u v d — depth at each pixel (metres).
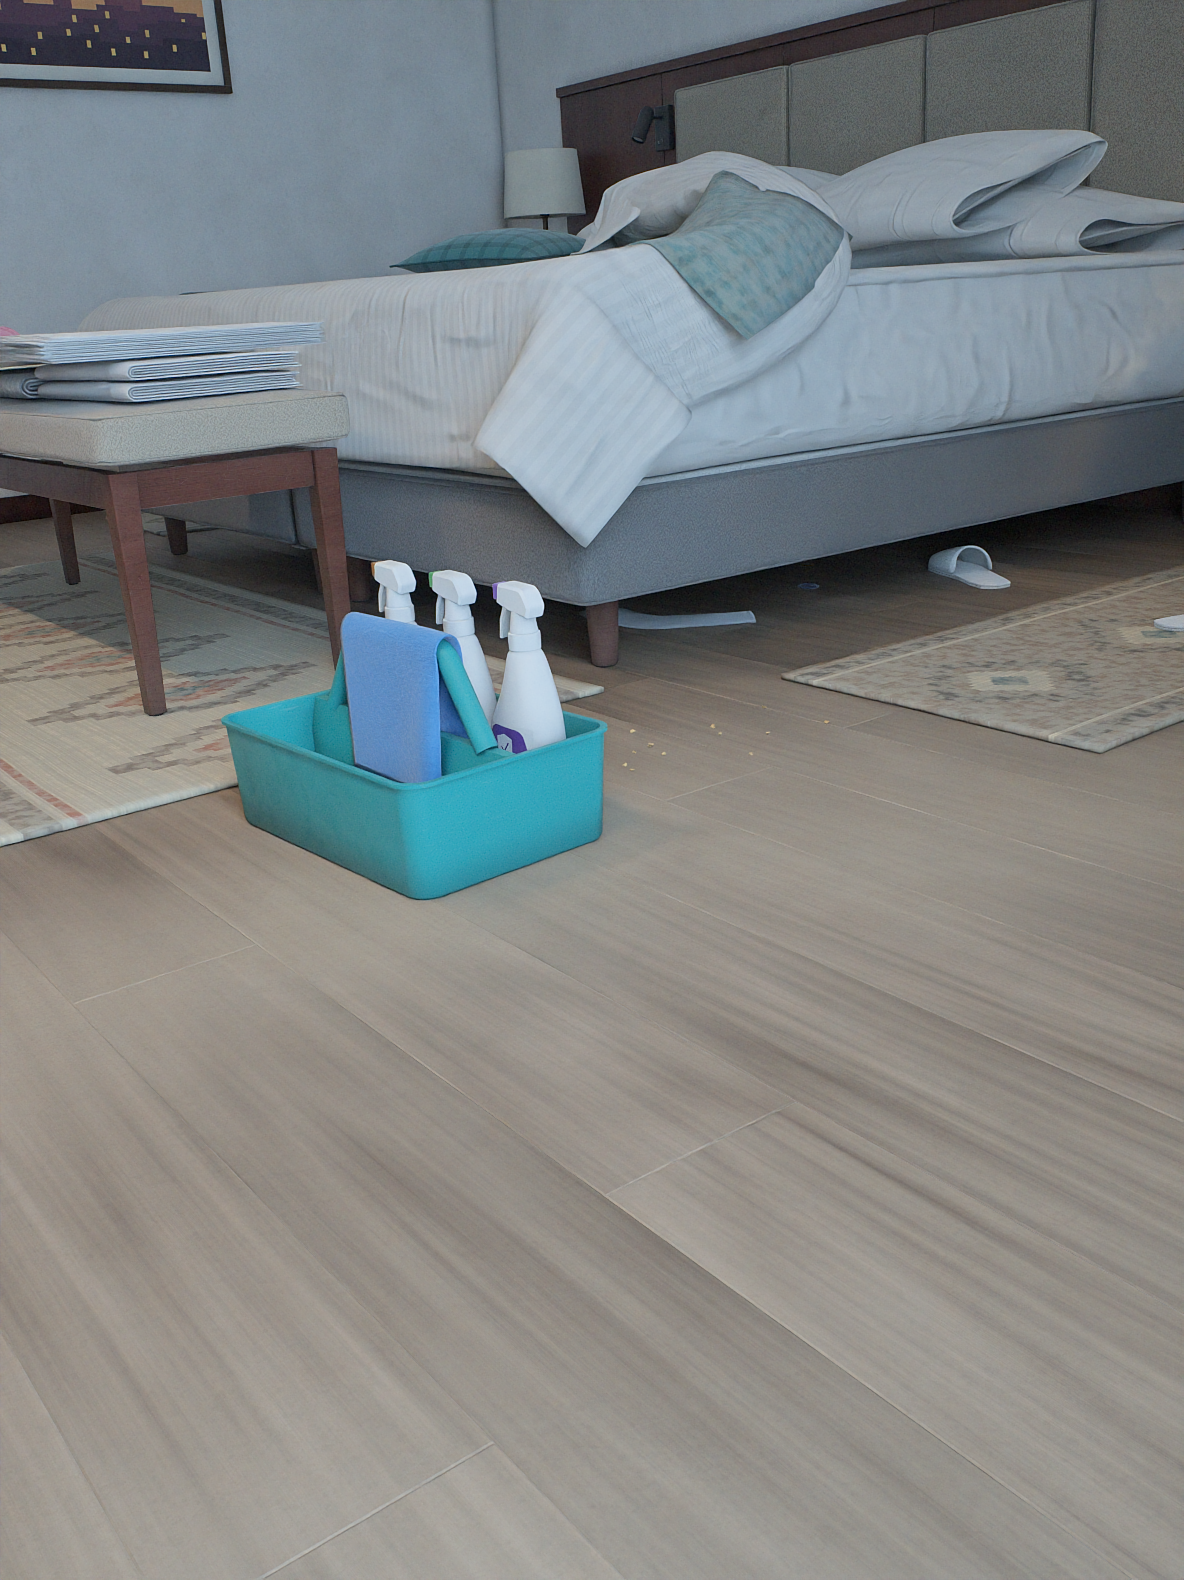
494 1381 0.815
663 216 2.701
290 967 1.348
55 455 2.164
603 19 4.736
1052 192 3.123
